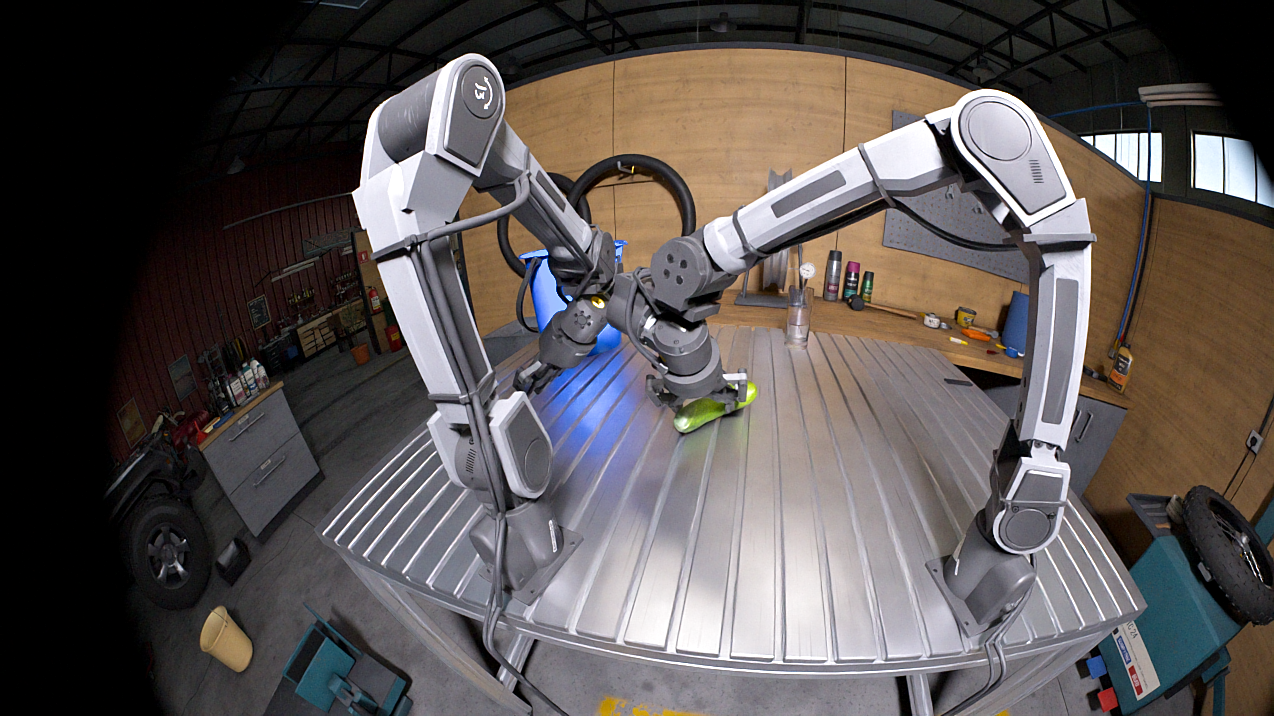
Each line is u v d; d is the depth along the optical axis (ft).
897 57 15.458
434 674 2.980
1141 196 2.471
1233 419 1.636
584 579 1.089
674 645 0.958
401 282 0.486
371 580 1.326
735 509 1.386
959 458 1.679
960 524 1.289
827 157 4.072
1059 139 2.695
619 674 3.418
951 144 0.469
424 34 7.022
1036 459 0.671
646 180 4.530
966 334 4.181
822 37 15.082
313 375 13.039
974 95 0.350
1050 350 0.567
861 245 4.797
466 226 0.497
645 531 1.274
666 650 0.937
